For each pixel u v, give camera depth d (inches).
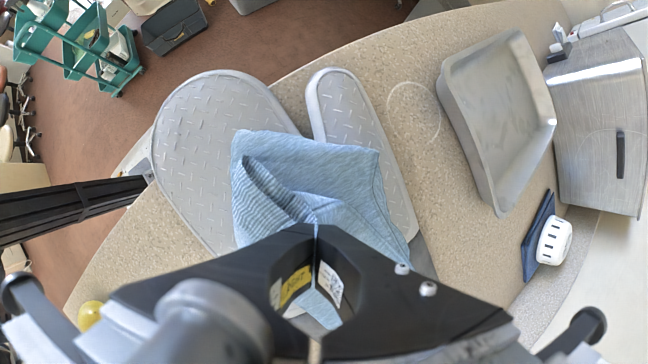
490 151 7.33
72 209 6.54
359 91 5.38
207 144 4.71
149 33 27.34
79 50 15.22
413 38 6.29
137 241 5.35
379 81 6.25
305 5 36.87
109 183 11.56
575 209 9.88
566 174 8.20
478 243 7.92
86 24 14.03
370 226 5.23
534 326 6.89
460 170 7.21
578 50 5.29
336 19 38.56
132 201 14.78
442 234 7.37
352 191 5.18
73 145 28.20
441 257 7.52
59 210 5.39
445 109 6.52
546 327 6.08
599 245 6.02
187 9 29.24
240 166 3.98
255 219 4.25
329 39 38.98
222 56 35.49
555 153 8.68
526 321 7.72
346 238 3.16
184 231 5.69
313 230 3.46
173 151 4.55
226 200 4.93
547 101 7.01
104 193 10.34
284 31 37.09
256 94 4.89
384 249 5.34
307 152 4.72
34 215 3.45
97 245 32.83
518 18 7.48
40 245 24.61
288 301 2.58
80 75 16.30
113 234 5.08
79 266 30.97
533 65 6.62
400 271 1.99
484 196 6.94
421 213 7.05
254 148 4.61
